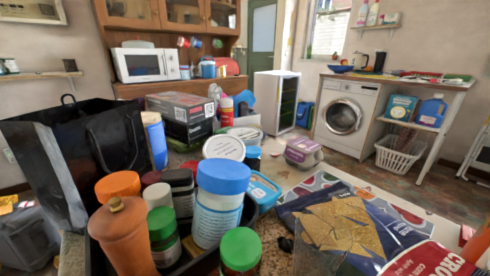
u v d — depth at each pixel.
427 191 1.656
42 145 0.313
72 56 1.549
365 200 0.437
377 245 0.331
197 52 2.148
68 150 0.299
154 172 0.397
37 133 0.304
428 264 0.292
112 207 0.206
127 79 1.490
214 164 0.337
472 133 1.823
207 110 0.654
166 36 1.904
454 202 1.536
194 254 0.318
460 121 1.865
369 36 2.280
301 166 0.559
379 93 1.775
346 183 0.527
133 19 1.463
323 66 2.809
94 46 1.612
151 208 0.308
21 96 1.446
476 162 1.770
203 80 1.831
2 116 1.419
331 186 0.494
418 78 1.780
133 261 0.220
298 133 2.821
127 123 0.403
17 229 0.921
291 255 0.340
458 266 0.279
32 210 1.006
